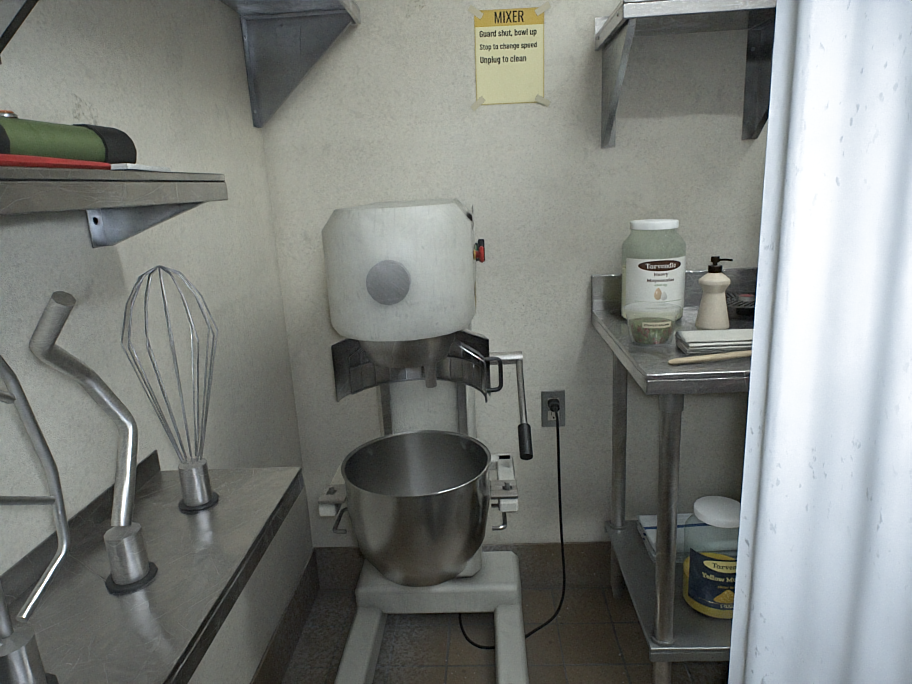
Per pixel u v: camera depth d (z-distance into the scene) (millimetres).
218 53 1410
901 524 315
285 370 1784
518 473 1884
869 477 344
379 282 1093
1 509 739
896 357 312
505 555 1864
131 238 1034
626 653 1667
